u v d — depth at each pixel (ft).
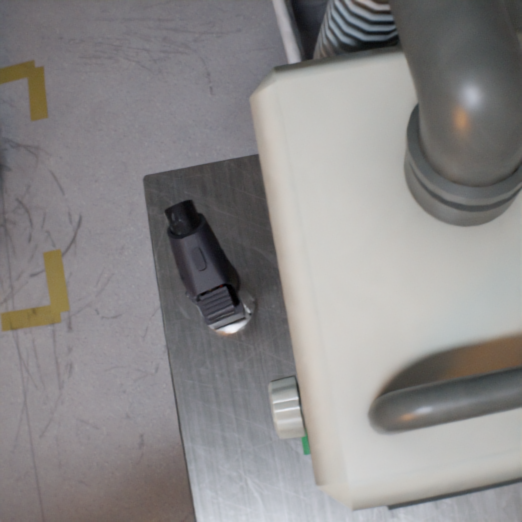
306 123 1.781
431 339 1.674
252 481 2.545
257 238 2.688
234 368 2.616
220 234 2.700
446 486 1.658
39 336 5.587
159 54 5.905
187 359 2.633
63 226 5.720
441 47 1.433
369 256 1.716
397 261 1.709
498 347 1.659
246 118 5.758
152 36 5.937
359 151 1.760
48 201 5.763
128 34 5.957
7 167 5.839
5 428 5.486
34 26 6.039
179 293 2.675
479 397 1.467
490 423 1.631
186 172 2.749
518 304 1.672
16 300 5.648
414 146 1.593
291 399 1.939
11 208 5.777
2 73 5.986
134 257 5.636
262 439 2.567
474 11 1.435
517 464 1.641
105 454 5.401
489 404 1.469
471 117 1.423
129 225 5.681
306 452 2.356
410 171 1.653
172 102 5.825
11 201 5.787
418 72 1.473
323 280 1.715
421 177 1.592
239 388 2.603
